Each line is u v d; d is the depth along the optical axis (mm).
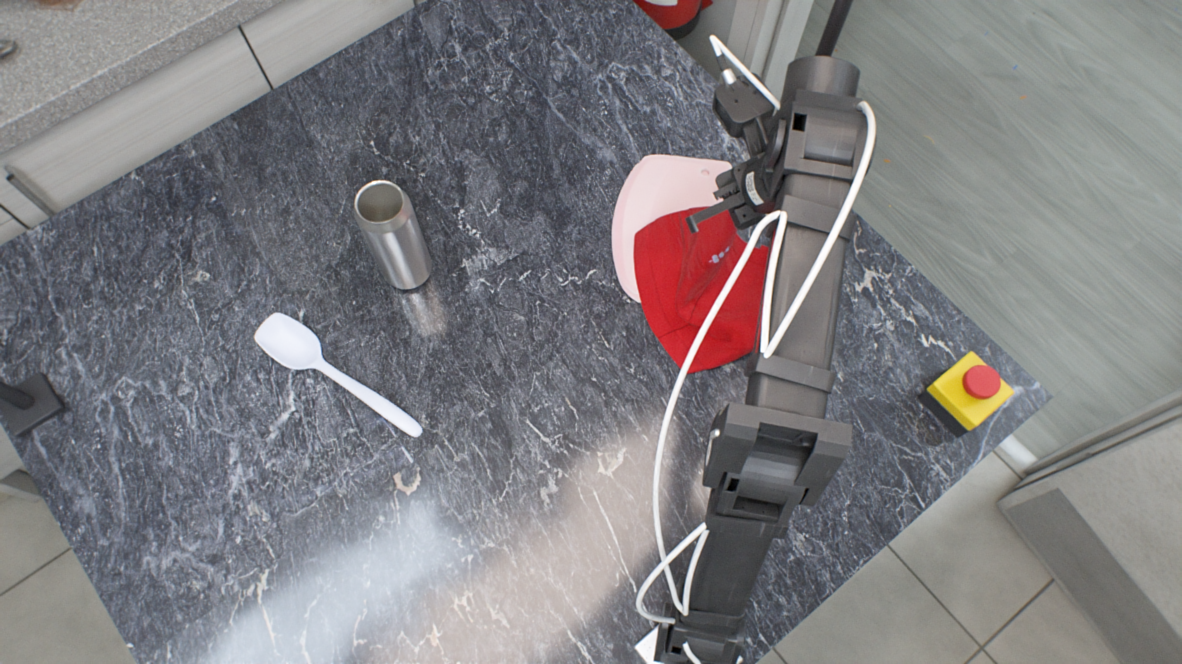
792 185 627
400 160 1181
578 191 1162
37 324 1089
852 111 646
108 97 1184
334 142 1193
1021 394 1050
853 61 2245
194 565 975
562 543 983
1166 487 1332
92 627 1715
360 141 1193
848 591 1737
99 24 1133
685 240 1039
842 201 622
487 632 946
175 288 1107
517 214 1148
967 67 2235
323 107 1215
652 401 1048
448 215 1148
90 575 971
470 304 1098
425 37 1262
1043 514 1655
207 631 948
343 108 1214
